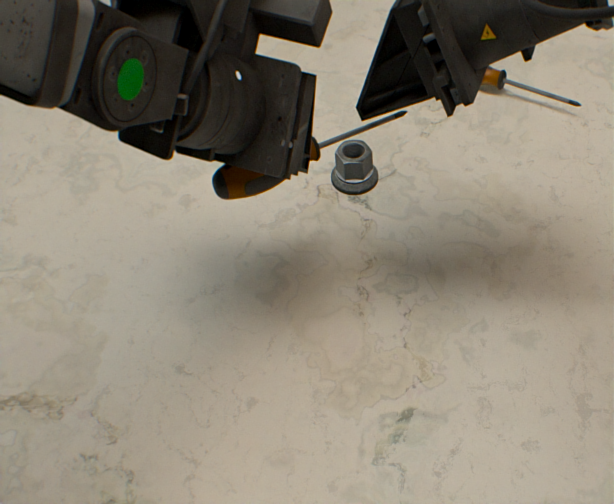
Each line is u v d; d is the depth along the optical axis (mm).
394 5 682
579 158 994
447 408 775
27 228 902
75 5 483
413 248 898
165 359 801
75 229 902
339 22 1155
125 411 764
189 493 716
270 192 945
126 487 718
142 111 547
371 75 728
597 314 848
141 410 765
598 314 848
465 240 907
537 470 738
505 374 800
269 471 731
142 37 528
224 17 597
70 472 725
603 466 742
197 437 750
